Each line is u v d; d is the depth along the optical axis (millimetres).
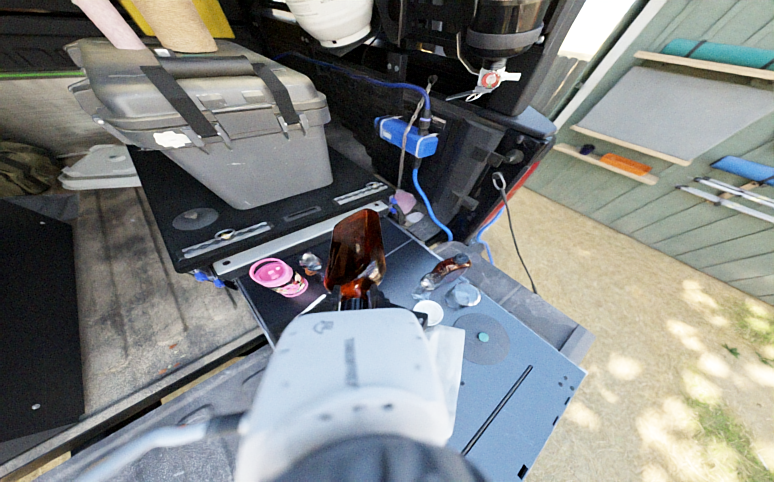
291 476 57
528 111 521
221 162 441
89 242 707
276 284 457
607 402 1163
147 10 396
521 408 447
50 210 769
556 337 632
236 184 500
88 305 576
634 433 1078
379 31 559
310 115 451
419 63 552
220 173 458
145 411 627
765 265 1586
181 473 399
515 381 479
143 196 888
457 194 692
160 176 649
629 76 1441
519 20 272
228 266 548
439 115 606
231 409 465
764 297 1684
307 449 81
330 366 112
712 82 1243
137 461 402
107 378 486
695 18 1204
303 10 477
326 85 976
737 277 1734
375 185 676
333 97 996
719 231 1648
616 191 1958
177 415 451
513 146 487
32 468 410
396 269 654
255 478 79
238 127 387
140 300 607
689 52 1207
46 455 402
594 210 2188
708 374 1303
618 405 1157
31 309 485
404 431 91
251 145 447
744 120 1231
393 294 597
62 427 403
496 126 506
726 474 1006
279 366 113
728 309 1640
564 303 1553
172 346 534
